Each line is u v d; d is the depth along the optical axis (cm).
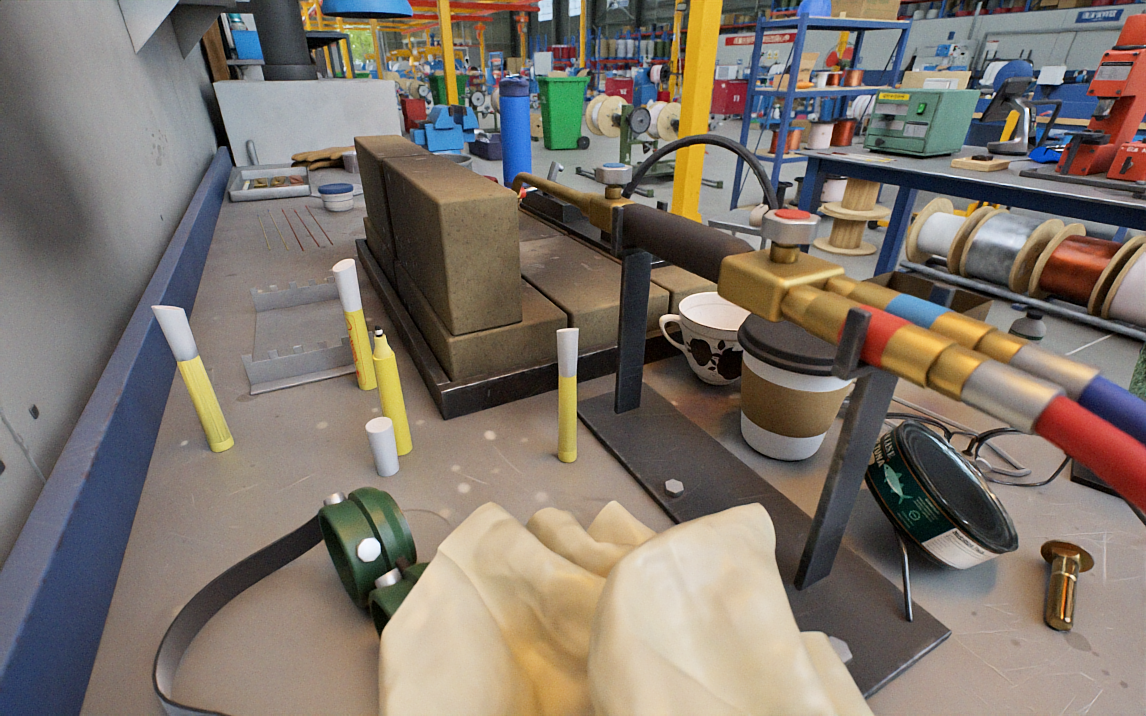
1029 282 261.2
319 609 29.2
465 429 43.7
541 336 47.6
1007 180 137.5
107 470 32.8
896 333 20.4
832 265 26.2
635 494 36.9
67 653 24.5
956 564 29.3
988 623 28.3
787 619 20.2
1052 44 1389.2
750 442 41.0
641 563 20.9
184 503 36.3
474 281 42.4
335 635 27.8
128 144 70.8
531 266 59.4
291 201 119.2
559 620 24.4
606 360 50.3
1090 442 15.8
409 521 34.8
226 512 35.6
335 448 41.5
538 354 48.3
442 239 39.8
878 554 32.3
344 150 161.3
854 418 23.8
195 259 74.4
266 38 181.1
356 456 40.7
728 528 23.1
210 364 53.5
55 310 40.2
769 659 19.3
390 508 28.4
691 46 349.2
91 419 35.0
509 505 36.1
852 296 24.3
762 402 38.1
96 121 60.2
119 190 62.3
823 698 18.5
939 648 27.1
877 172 165.7
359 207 113.8
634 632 18.0
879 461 31.4
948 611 28.9
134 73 84.0
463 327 43.7
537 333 47.2
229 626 28.3
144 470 38.5
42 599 23.7
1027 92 703.3
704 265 30.2
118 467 34.5
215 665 26.5
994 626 28.1
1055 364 18.4
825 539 27.8
